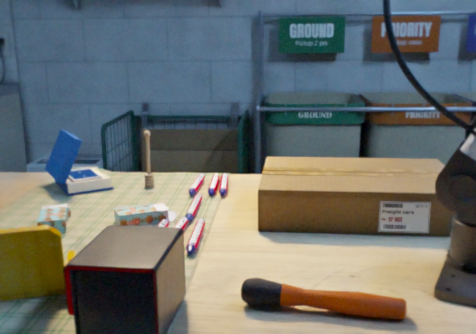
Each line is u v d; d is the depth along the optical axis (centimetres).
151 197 101.0
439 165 94.5
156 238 58.1
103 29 263.1
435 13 245.3
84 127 275.8
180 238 59.8
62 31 264.8
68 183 103.2
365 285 65.7
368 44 255.8
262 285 59.7
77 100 272.6
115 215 87.0
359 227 81.5
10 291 62.2
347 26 254.5
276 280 67.2
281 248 77.0
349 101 253.9
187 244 76.2
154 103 270.1
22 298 62.9
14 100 267.7
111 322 52.8
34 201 99.4
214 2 256.3
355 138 223.2
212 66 263.6
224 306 61.1
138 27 261.7
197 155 268.4
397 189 80.9
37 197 101.8
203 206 95.5
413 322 57.3
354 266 70.9
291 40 251.4
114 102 271.5
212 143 267.6
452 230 68.2
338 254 74.8
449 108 214.0
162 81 267.2
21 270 61.3
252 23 257.3
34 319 58.6
